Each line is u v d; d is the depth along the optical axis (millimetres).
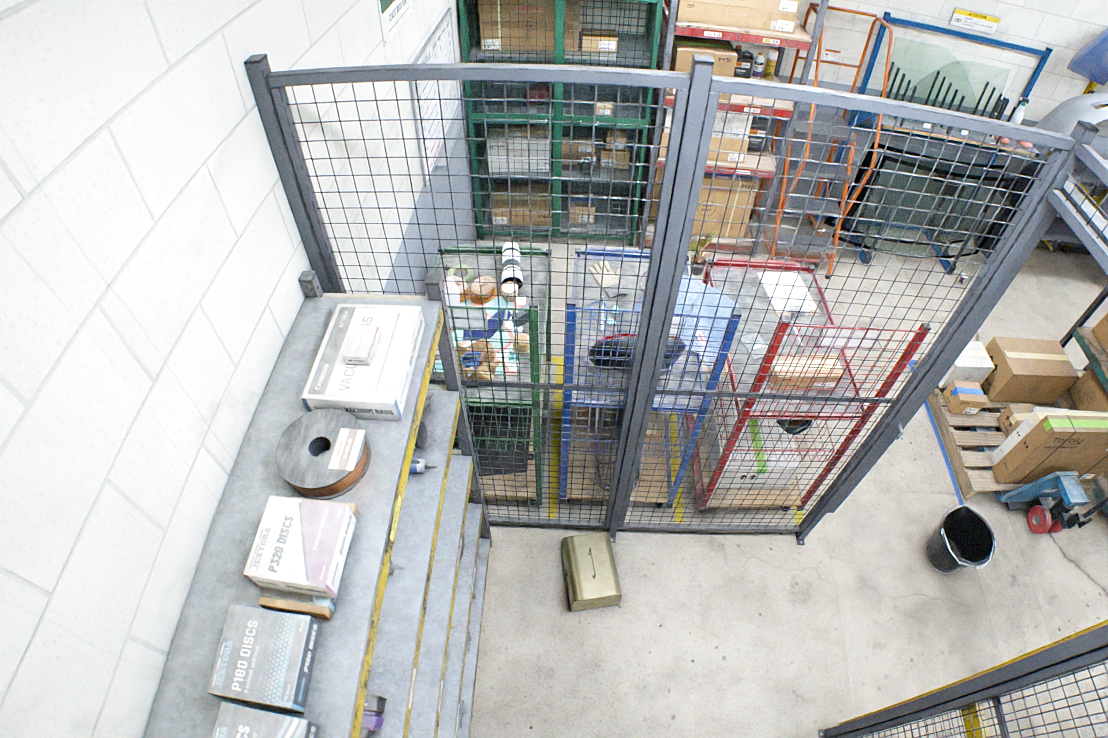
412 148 2506
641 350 1825
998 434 3227
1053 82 3536
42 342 676
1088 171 3603
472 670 2375
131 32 771
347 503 1133
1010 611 2627
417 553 1514
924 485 3130
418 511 1593
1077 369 3617
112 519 824
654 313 1689
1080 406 3330
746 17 3037
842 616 2656
